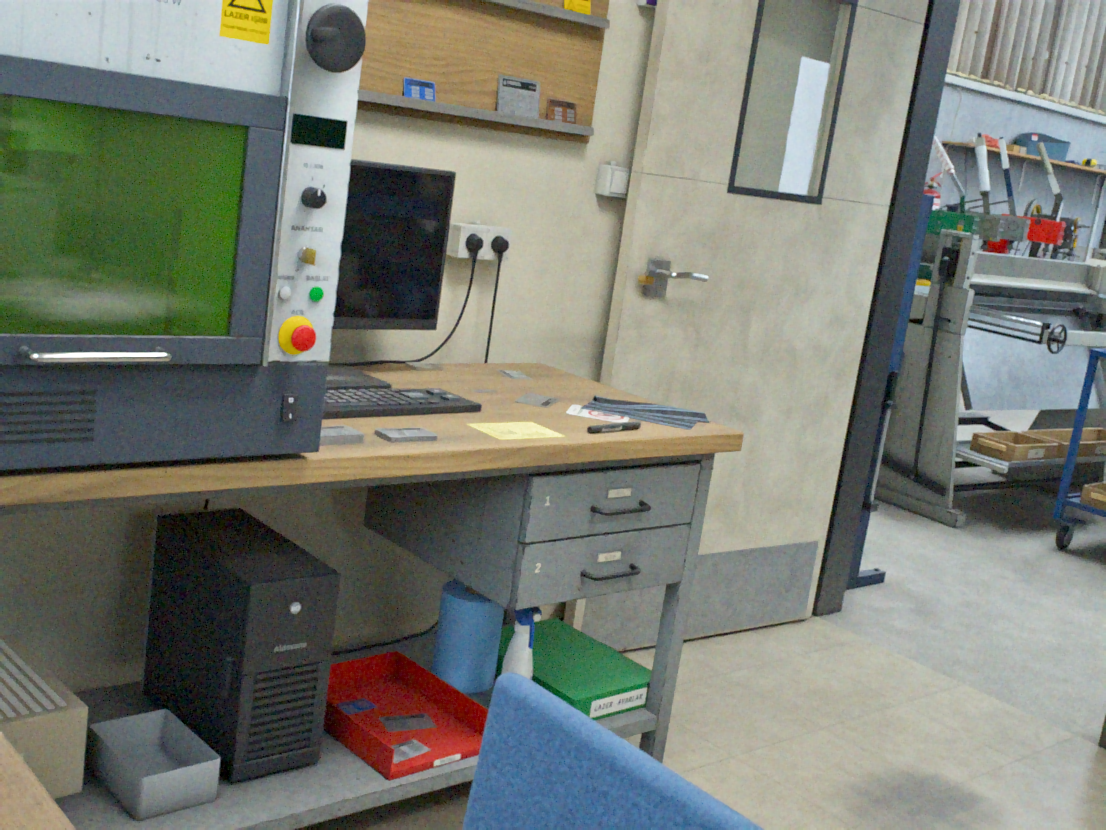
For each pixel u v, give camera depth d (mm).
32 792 953
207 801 2058
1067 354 5777
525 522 2245
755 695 3200
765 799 2671
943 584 4360
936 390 5232
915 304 5305
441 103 2659
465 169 2799
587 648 2775
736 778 2746
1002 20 9847
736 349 3322
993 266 5401
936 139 8767
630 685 2613
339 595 2853
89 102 1505
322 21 1662
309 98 1711
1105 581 4683
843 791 2756
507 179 2881
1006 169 9221
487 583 2329
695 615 3474
